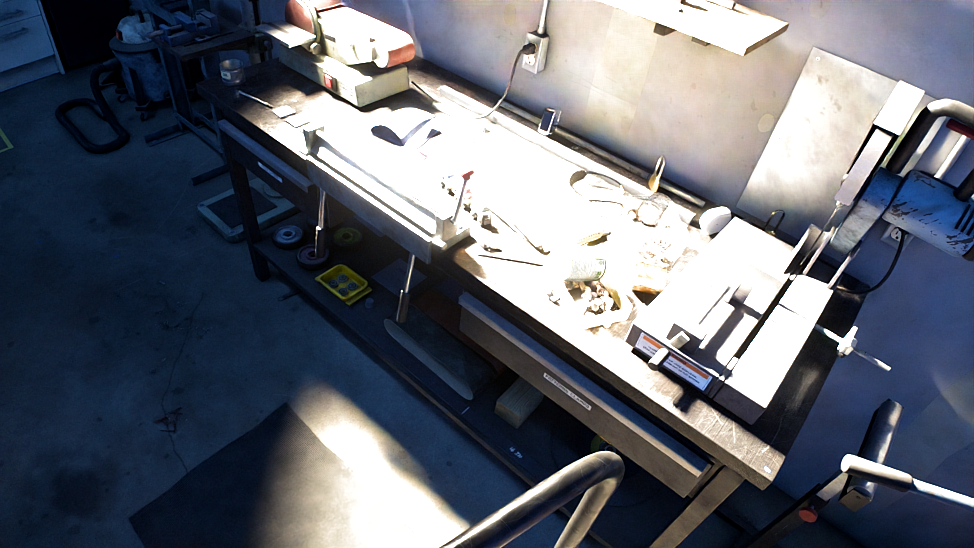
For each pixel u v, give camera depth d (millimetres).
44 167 2773
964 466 1386
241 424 1880
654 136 1565
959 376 1295
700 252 1374
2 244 2350
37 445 1722
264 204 2638
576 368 1212
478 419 1737
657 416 1062
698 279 1190
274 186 1789
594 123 1675
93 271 2297
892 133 809
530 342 1253
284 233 2221
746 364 1033
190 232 2529
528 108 1815
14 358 1945
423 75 1914
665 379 1083
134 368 1985
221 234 2510
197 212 2632
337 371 2075
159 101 3334
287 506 1694
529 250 1316
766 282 1148
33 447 1715
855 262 1354
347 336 2196
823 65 1181
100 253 2376
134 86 3026
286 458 1806
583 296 1166
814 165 1304
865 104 1162
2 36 3055
